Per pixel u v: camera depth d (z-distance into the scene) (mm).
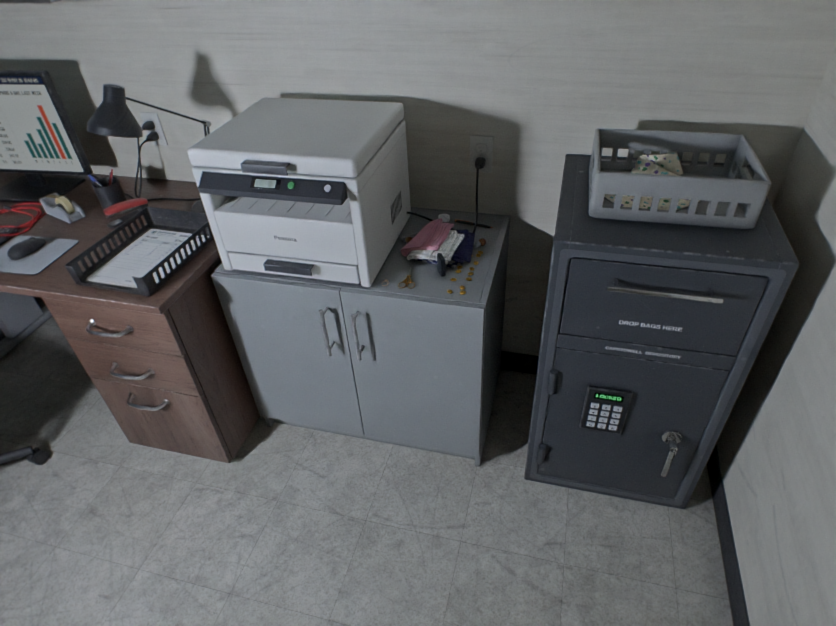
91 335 1601
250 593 1556
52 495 1838
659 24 1349
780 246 1172
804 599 1111
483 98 1568
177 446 1886
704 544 1611
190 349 1580
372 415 1796
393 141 1512
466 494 1775
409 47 1532
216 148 1345
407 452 1914
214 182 1365
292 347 1684
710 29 1329
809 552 1116
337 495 1793
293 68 1654
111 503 1804
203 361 1648
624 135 1413
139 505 1794
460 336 1481
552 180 1668
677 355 1342
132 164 2038
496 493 1773
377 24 1515
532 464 1744
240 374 1861
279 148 1327
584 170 1505
